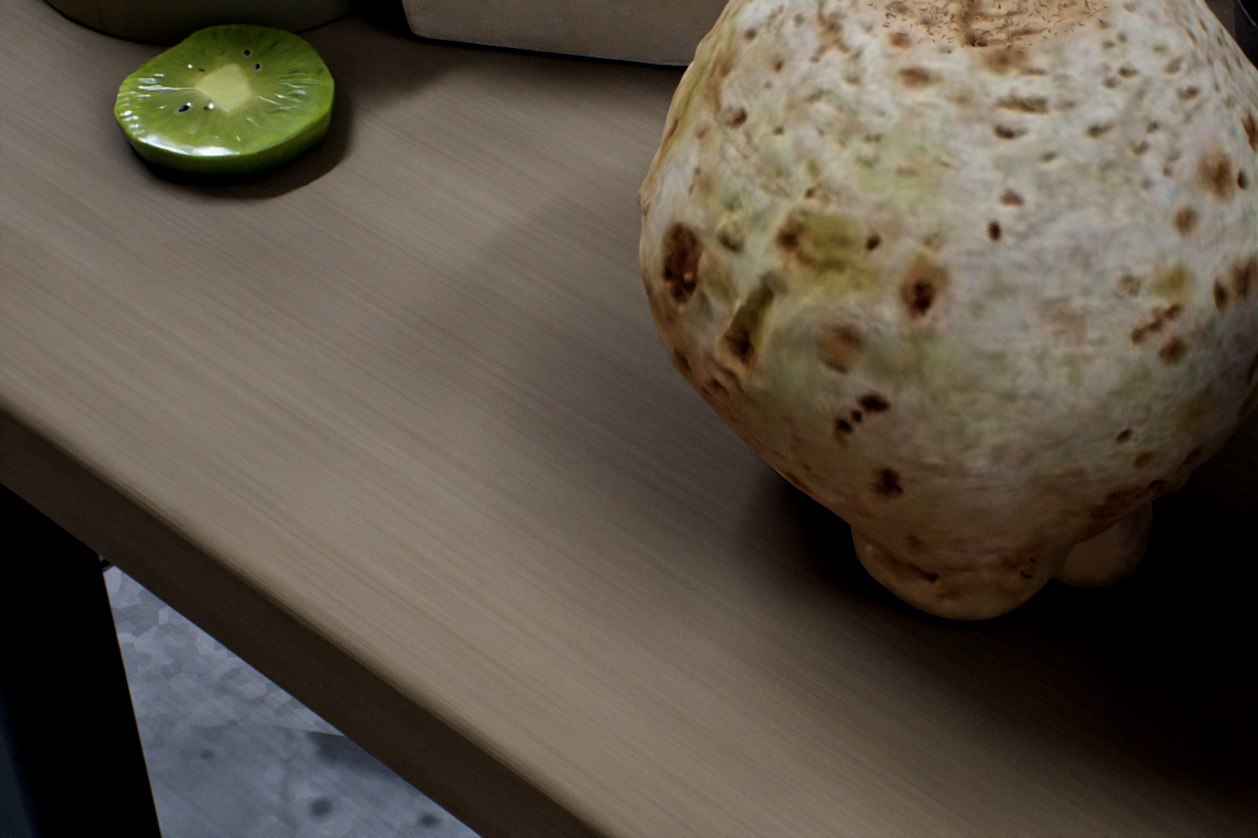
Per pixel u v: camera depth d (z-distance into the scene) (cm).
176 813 148.2
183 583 44.9
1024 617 41.8
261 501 44.1
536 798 39.5
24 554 63.2
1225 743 39.7
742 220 38.3
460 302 48.4
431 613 42.0
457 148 52.4
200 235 50.1
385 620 41.9
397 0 56.9
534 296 48.6
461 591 42.4
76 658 66.7
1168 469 38.7
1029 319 36.6
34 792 67.9
